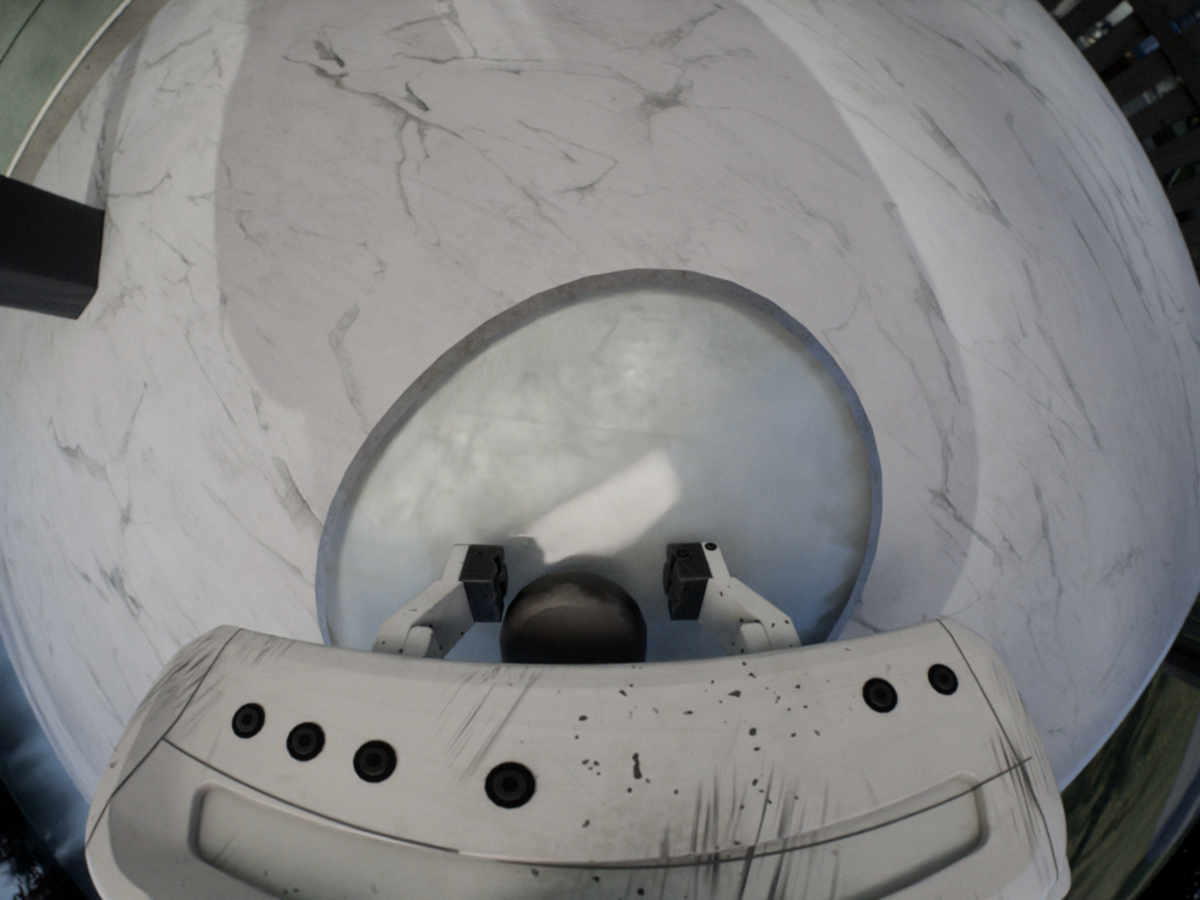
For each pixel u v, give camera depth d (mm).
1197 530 129
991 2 117
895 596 158
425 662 76
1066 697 152
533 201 158
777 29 143
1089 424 143
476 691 70
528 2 150
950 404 151
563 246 159
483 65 155
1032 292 143
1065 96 120
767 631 89
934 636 72
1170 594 136
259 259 167
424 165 159
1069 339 142
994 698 55
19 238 94
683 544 120
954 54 132
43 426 191
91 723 214
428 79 156
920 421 153
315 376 168
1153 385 133
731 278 155
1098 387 141
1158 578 139
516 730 64
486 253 160
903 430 154
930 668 66
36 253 113
